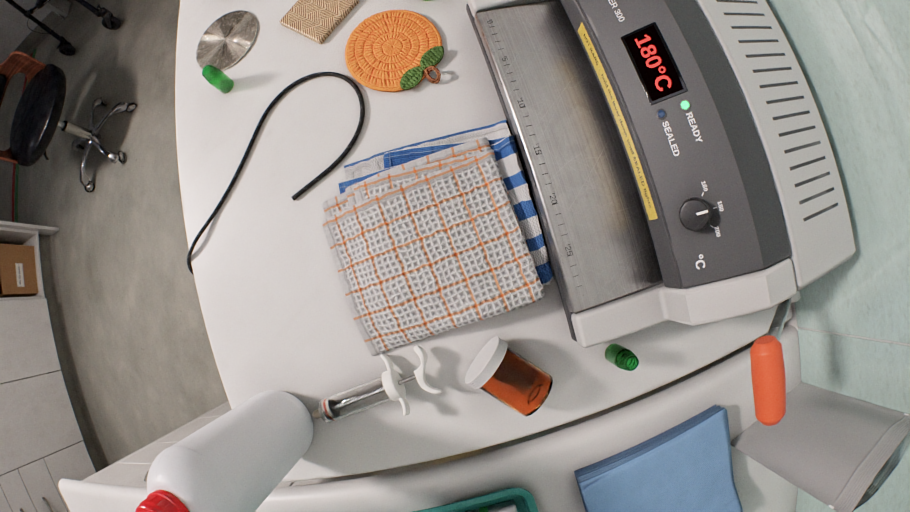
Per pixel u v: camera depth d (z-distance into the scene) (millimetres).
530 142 353
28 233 1079
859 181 251
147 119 1308
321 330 389
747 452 342
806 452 264
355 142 401
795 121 253
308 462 380
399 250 369
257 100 404
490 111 403
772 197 248
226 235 394
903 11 129
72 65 1333
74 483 376
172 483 177
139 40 1335
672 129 278
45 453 824
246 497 216
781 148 251
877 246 241
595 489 351
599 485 353
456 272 366
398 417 384
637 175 320
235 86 405
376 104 403
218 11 413
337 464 380
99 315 1255
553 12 362
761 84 254
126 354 1246
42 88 791
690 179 275
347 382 386
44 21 1244
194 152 400
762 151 250
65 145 1303
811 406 320
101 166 1295
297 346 388
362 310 378
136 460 562
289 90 405
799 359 388
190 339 1255
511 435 384
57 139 1306
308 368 387
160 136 1303
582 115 355
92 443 1173
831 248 246
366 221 375
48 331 1093
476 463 388
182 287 1267
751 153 250
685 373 388
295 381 386
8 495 515
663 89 275
